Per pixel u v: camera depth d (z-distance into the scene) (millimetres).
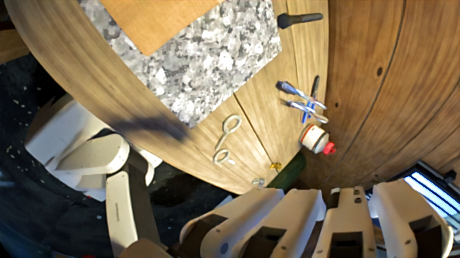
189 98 205
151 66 157
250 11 204
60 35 86
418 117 299
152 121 185
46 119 337
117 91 143
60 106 375
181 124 215
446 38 147
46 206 528
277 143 459
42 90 474
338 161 901
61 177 389
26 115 412
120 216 281
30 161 442
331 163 1009
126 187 347
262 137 380
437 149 258
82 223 826
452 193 166
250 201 58
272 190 70
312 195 56
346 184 1025
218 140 281
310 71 393
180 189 1514
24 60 348
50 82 501
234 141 313
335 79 519
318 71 427
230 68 226
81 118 412
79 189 454
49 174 567
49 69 87
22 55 307
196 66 192
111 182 359
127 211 293
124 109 156
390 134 429
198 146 255
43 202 508
